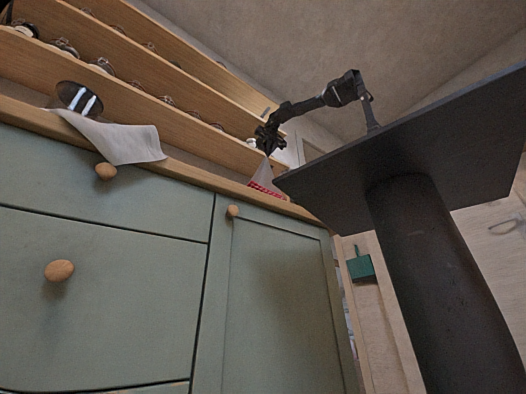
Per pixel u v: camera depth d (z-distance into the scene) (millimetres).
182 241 478
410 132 377
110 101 881
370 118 638
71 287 348
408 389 1568
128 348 356
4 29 654
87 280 363
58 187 394
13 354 285
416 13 1532
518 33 1613
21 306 309
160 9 1477
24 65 756
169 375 372
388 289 1769
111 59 1001
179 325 409
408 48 1718
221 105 1200
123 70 1041
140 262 416
